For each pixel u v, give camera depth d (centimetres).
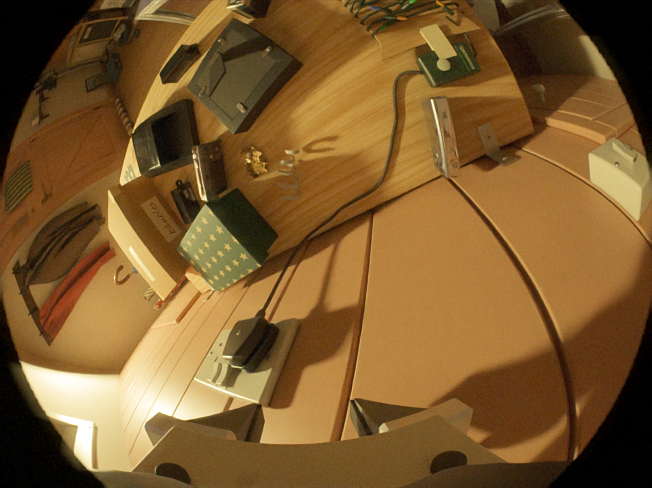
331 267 24.3
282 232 35.6
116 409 20.6
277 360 14.7
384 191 27.7
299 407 10.9
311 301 20.9
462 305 10.3
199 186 27.4
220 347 21.4
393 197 28.0
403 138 23.2
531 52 31.3
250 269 30.5
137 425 14.4
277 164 29.0
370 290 16.9
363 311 16.3
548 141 13.5
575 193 7.6
